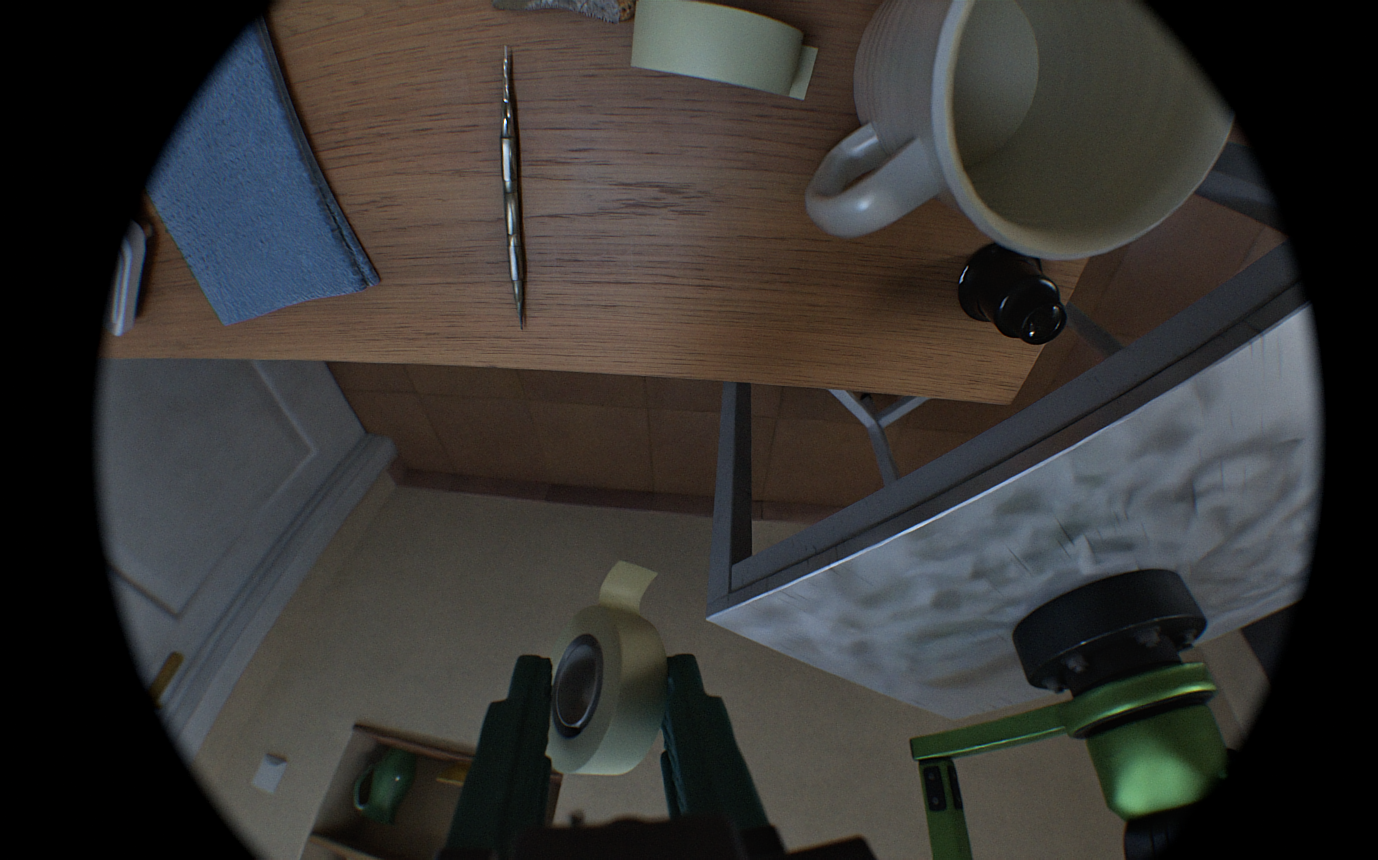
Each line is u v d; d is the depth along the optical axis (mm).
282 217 180
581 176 178
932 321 212
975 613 354
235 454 958
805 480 1472
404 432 1458
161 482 756
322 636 1095
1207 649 957
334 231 187
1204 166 75
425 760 1047
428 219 192
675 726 110
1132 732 253
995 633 383
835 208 110
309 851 723
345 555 1293
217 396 896
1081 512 254
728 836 51
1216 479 225
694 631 1204
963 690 506
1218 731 227
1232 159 199
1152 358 203
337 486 1288
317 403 1234
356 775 915
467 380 1276
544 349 241
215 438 897
